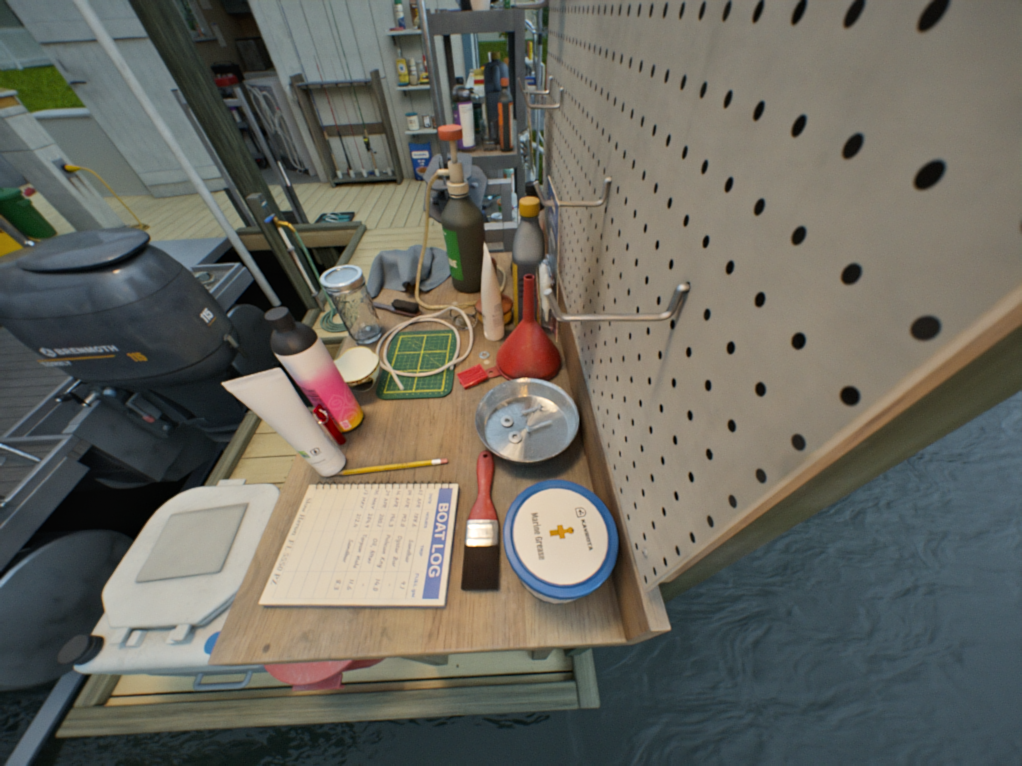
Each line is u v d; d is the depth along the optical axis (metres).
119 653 0.770
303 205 3.602
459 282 0.760
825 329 0.108
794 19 0.113
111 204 3.842
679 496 0.209
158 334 1.417
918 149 0.082
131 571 0.848
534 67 2.522
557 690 0.946
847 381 0.102
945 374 0.094
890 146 0.087
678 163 0.189
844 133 0.099
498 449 0.487
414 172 3.924
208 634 0.788
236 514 0.928
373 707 0.936
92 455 1.759
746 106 0.136
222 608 0.810
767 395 0.133
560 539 0.333
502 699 0.938
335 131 3.698
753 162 0.134
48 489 1.509
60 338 1.330
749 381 0.143
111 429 1.769
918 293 0.083
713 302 0.165
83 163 3.774
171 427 1.999
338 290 0.574
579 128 0.407
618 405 0.317
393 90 3.483
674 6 0.185
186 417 1.986
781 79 0.119
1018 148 0.066
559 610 0.365
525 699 0.936
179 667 0.769
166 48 2.019
